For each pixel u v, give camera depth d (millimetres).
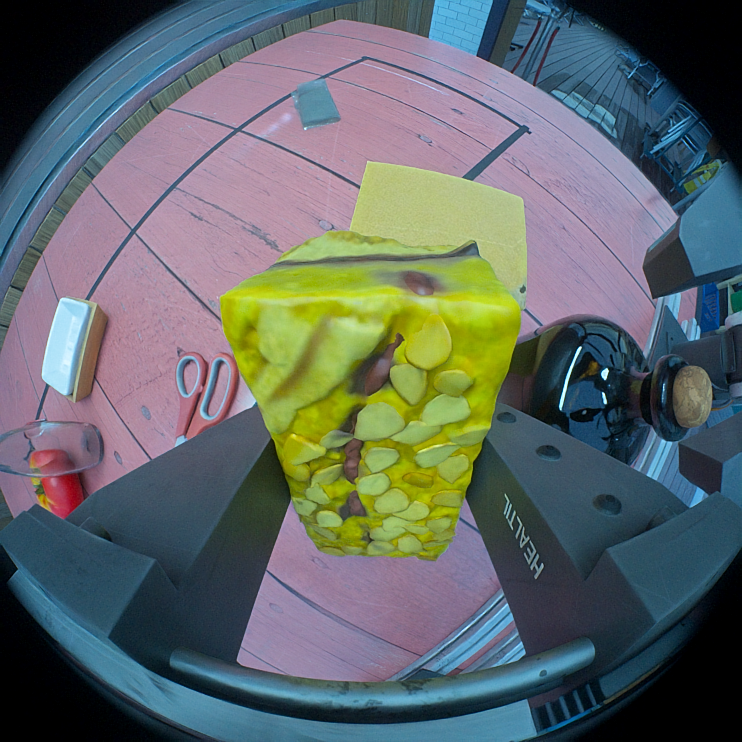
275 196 293
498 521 56
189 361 273
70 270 283
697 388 62
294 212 291
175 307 279
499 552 53
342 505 79
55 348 234
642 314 289
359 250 67
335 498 76
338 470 68
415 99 316
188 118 313
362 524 86
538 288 287
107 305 278
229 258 285
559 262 291
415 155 302
